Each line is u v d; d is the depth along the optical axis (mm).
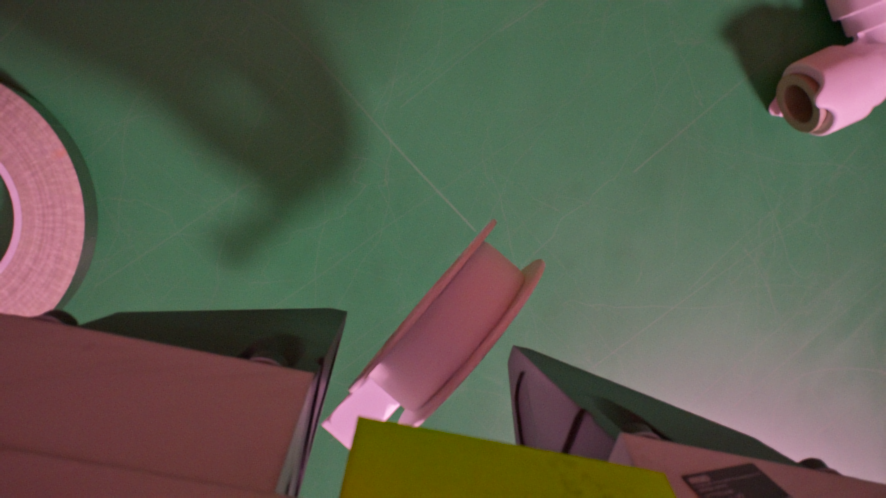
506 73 191
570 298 200
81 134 186
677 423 97
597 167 196
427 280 197
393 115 191
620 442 77
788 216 201
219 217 191
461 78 191
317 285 195
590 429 89
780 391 208
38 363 64
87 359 67
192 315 98
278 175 191
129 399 62
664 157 197
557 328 201
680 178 198
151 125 187
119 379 65
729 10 193
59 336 69
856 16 180
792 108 191
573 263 199
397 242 195
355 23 187
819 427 210
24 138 177
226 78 187
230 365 72
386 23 188
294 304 195
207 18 185
